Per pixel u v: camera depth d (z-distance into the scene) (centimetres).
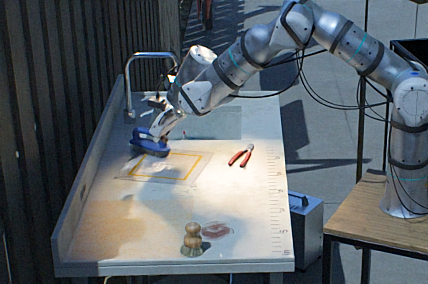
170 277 280.7
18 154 257.2
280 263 228.9
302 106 590.5
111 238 237.6
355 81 640.9
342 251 414.4
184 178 273.5
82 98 333.6
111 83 403.5
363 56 240.1
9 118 232.2
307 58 688.5
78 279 230.1
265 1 852.2
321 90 620.9
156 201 258.4
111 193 262.9
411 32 587.3
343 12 821.9
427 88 235.7
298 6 233.3
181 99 249.4
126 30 457.6
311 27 233.8
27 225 271.3
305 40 231.6
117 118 318.4
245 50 237.0
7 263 250.0
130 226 244.0
